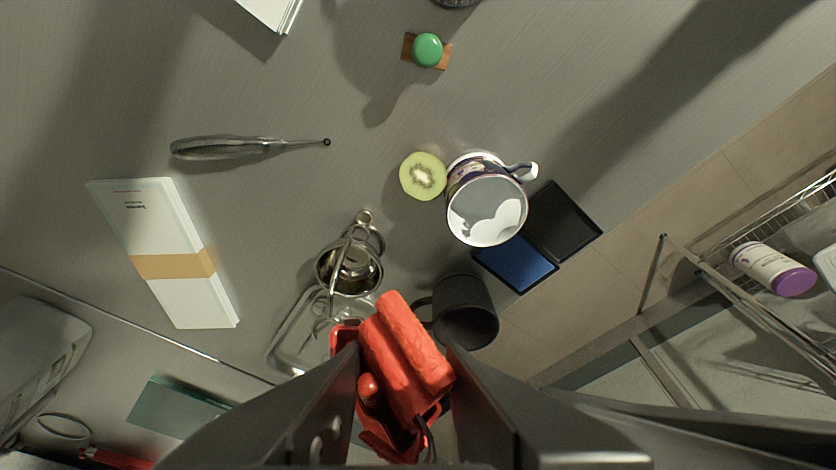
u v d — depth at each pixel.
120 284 0.479
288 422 0.062
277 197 0.395
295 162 0.370
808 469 0.077
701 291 1.488
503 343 1.818
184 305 0.478
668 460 0.083
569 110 0.333
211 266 0.451
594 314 1.679
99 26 0.303
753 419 0.079
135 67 0.322
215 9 0.294
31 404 0.534
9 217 0.421
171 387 0.639
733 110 0.329
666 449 0.085
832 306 1.135
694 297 1.497
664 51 0.303
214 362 0.607
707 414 0.084
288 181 0.383
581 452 0.052
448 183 0.338
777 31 0.292
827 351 0.841
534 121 0.339
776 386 1.135
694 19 0.289
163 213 0.393
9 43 0.313
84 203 0.407
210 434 0.058
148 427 0.721
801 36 0.294
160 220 0.399
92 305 0.539
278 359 0.558
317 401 0.073
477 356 1.884
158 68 0.321
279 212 0.406
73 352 0.537
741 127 0.337
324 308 0.494
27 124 0.355
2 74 0.328
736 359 1.261
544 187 0.377
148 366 0.619
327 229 0.418
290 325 0.510
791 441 0.076
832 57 0.302
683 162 0.359
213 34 0.305
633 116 0.334
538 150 0.356
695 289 1.513
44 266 0.464
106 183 0.374
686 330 1.454
